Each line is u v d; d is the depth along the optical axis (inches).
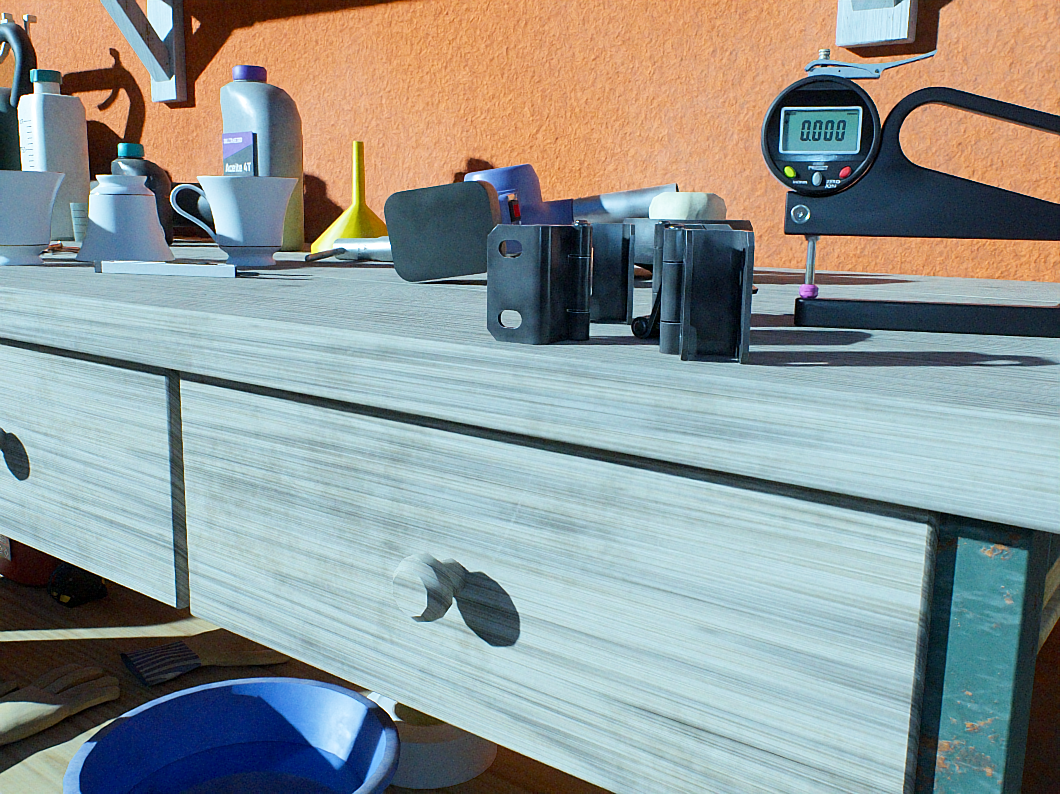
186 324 21.29
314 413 20.51
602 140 45.54
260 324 19.81
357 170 44.92
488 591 18.27
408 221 28.97
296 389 19.43
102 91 68.88
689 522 15.53
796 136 19.21
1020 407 12.08
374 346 17.95
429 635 19.35
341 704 41.18
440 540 18.83
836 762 14.59
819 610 14.43
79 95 70.65
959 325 19.36
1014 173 35.57
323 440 20.45
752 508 14.85
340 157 55.82
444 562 18.46
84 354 25.57
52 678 49.51
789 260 40.99
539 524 17.34
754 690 15.24
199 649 53.18
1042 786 37.77
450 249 28.88
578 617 17.09
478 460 17.98
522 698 18.12
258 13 58.29
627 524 16.23
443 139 51.17
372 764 38.48
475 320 20.22
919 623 13.60
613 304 20.63
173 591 24.56
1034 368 15.18
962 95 18.67
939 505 12.36
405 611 17.99
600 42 44.92
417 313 21.33
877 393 12.84
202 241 57.32
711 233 15.56
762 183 41.24
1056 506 11.56
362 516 20.05
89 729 46.50
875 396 12.73
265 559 22.16
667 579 15.91
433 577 17.67
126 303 22.63
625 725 16.80
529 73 47.45
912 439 12.45
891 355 16.30
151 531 24.80
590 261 17.23
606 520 16.47
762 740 15.27
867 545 13.87
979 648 13.46
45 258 38.46
